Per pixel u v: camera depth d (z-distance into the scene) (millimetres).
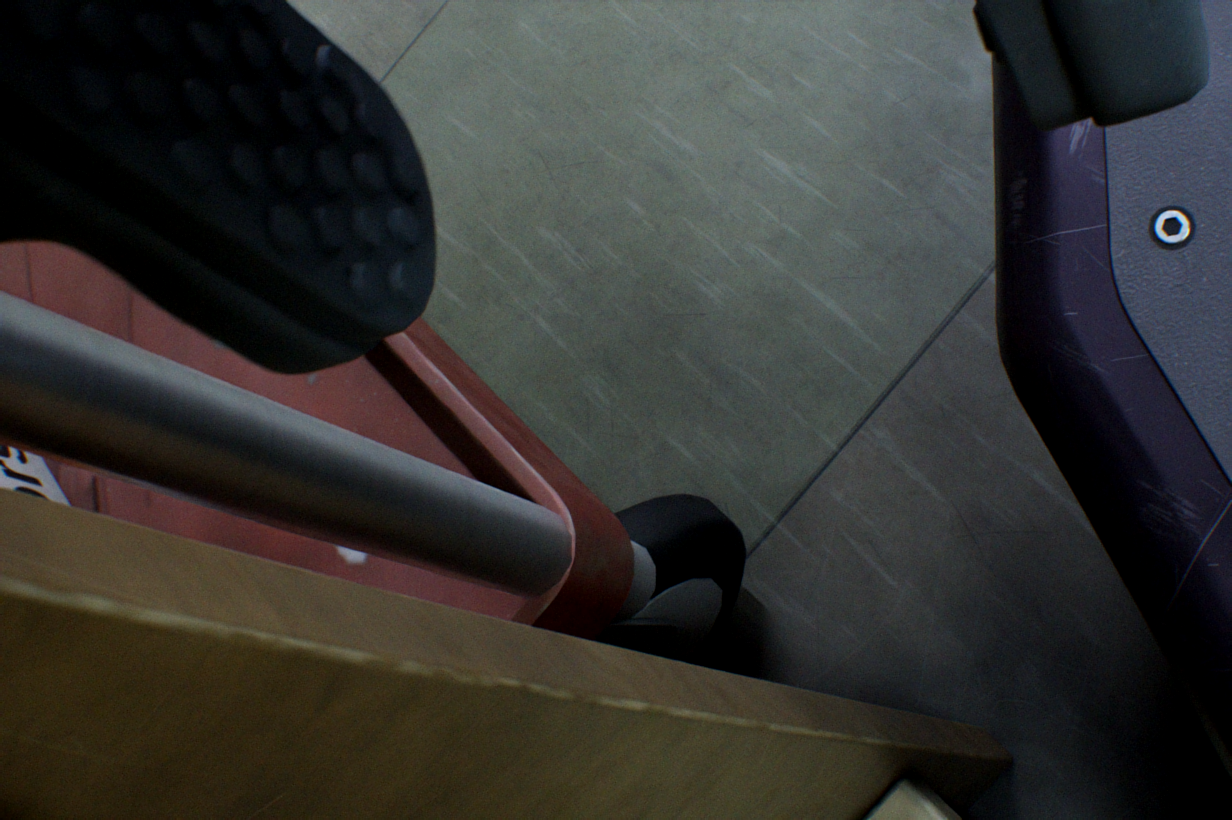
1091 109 74
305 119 88
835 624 532
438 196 666
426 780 205
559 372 612
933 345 542
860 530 537
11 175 70
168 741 157
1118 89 72
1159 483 243
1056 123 77
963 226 548
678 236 603
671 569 480
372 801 198
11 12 66
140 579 147
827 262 570
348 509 308
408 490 325
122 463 256
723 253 592
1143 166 256
